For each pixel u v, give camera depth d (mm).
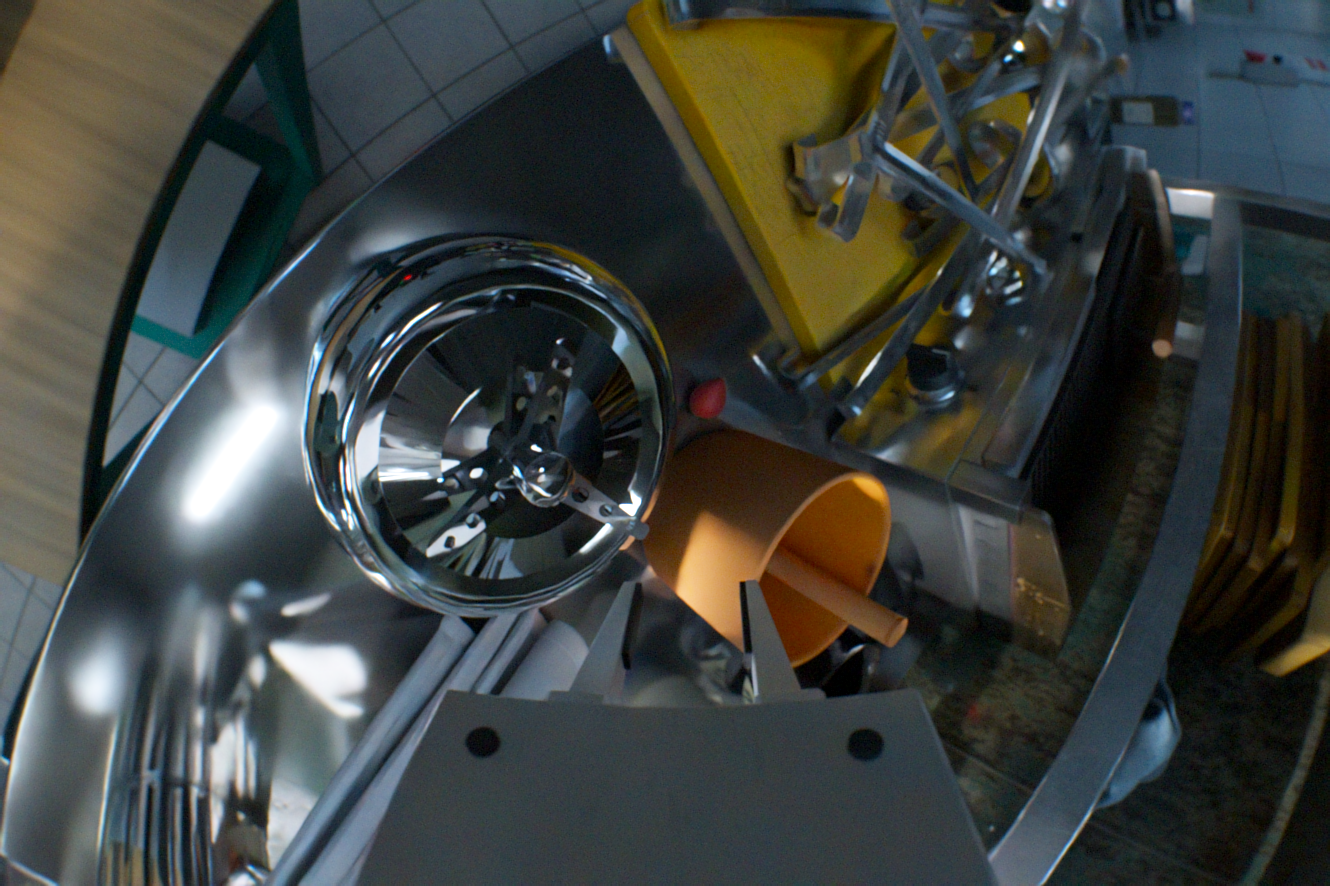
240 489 167
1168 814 325
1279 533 253
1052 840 203
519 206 230
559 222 246
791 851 55
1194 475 303
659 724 79
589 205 254
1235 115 1006
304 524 191
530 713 79
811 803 63
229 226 480
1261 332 368
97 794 89
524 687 226
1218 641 416
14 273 84
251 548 173
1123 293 481
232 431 161
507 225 229
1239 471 316
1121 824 349
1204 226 825
